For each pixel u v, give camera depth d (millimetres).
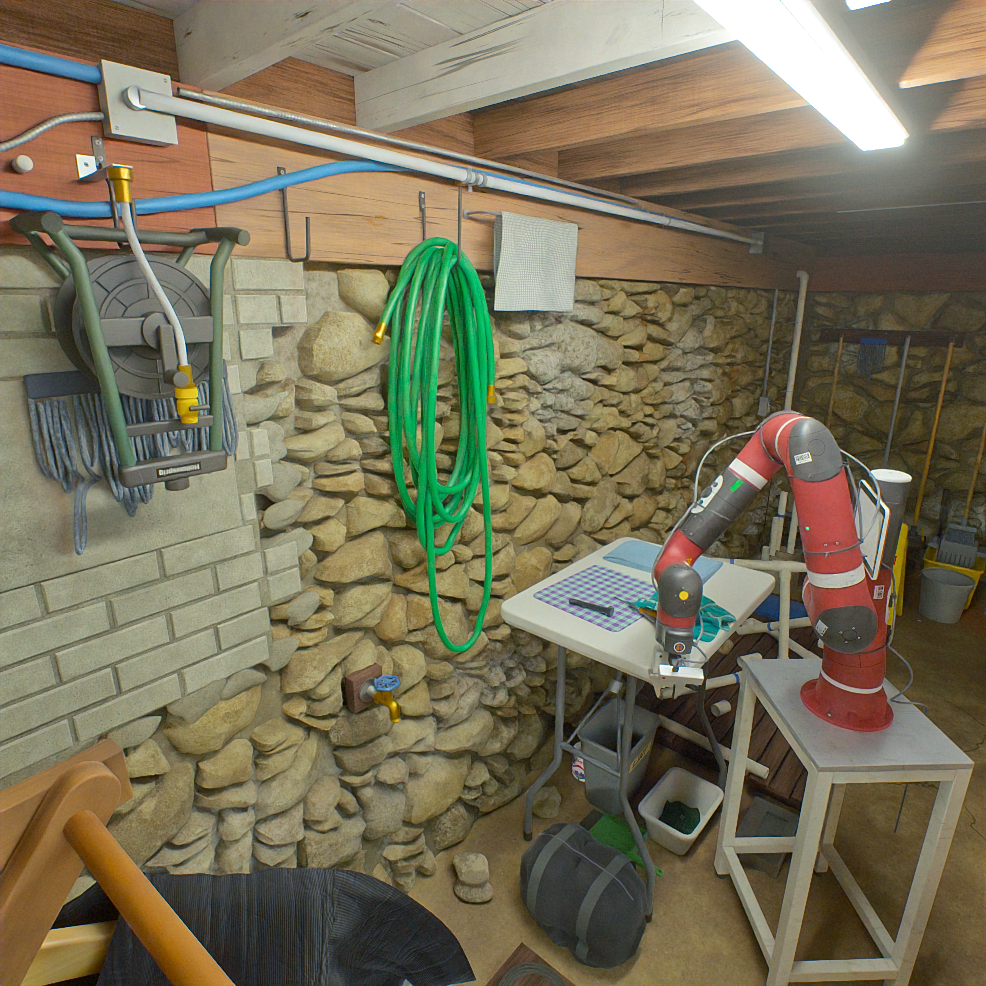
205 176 1132
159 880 371
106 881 289
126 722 1218
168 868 1336
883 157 1743
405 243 1517
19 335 972
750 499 1393
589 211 2076
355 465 1554
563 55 1043
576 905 1597
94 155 993
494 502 1989
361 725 1675
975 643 3275
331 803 1608
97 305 932
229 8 971
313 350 1403
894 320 3970
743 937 1747
